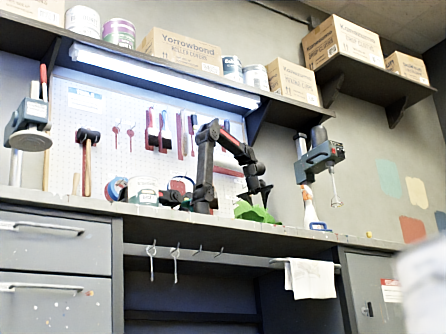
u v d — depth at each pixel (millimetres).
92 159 2643
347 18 4409
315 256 2574
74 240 1790
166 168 2867
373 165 3922
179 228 2085
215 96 3016
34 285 1625
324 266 2311
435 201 4191
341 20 3777
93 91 2792
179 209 2600
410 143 4296
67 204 1792
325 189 3540
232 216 2995
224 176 3069
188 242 2251
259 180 2576
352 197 3661
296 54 3901
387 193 3891
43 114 2097
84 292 1744
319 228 2608
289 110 3357
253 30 3732
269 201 3226
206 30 3470
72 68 2787
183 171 2922
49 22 2534
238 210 2436
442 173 4393
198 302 2708
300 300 2606
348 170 3743
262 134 3403
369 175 3853
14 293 1626
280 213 3240
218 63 3055
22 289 1643
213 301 2758
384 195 3864
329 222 3446
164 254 1966
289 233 2295
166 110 2943
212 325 2704
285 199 3306
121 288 1821
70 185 2529
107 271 1814
